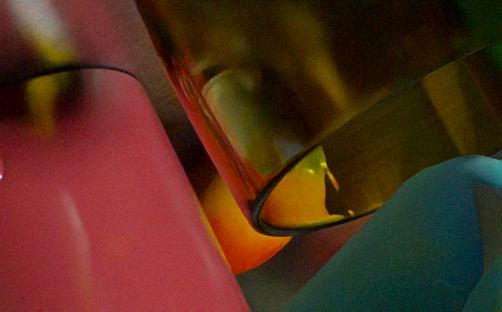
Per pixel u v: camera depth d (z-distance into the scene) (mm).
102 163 273
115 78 294
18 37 259
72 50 277
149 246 266
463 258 50
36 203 264
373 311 52
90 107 281
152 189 278
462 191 55
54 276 258
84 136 275
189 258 272
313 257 437
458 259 50
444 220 52
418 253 51
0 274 261
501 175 59
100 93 286
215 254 284
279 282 441
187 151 387
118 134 281
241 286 447
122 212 268
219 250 290
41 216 263
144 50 296
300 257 439
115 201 269
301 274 438
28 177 267
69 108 278
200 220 289
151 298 259
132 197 272
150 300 259
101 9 265
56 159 269
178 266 268
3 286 260
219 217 368
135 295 258
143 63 303
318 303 57
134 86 301
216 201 367
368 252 55
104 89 288
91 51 282
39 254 260
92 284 257
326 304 56
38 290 257
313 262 436
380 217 58
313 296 59
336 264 60
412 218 53
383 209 59
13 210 264
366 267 55
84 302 255
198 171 377
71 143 273
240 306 279
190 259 272
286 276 440
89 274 258
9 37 257
